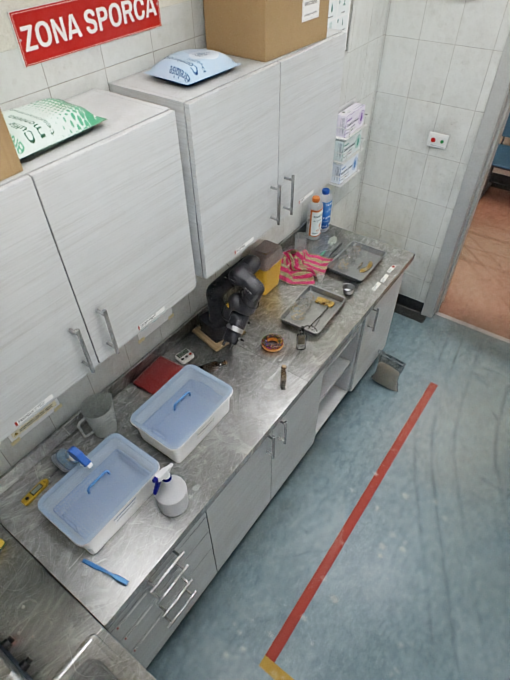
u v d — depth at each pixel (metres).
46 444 1.837
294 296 2.508
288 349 2.238
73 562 1.576
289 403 2.016
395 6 2.616
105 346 1.424
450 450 2.861
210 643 2.183
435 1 2.494
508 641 2.162
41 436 1.820
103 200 1.195
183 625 2.237
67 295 1.227
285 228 2.732
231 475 1.797
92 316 1.330
